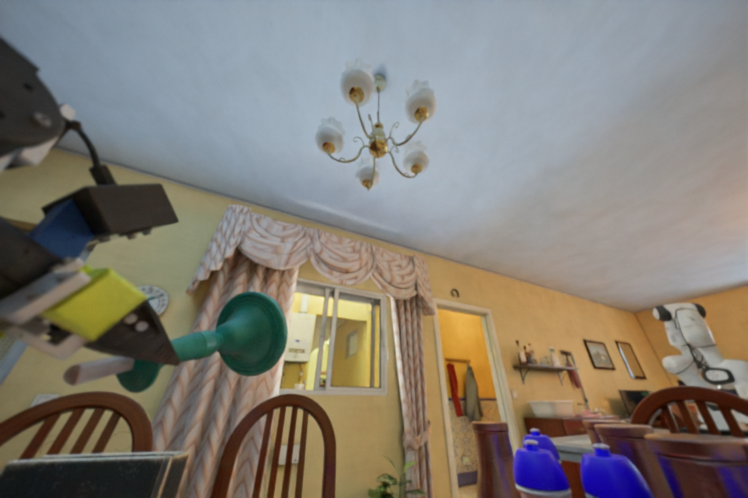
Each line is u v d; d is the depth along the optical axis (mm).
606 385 3734
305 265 2359
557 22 1283
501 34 1323
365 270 2337
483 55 1401
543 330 3625
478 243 3027
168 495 219
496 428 546
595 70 1470
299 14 1247
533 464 364
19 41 1327
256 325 288
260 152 1918
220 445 1519
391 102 1612
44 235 154
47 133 114
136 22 1266
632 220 2677
